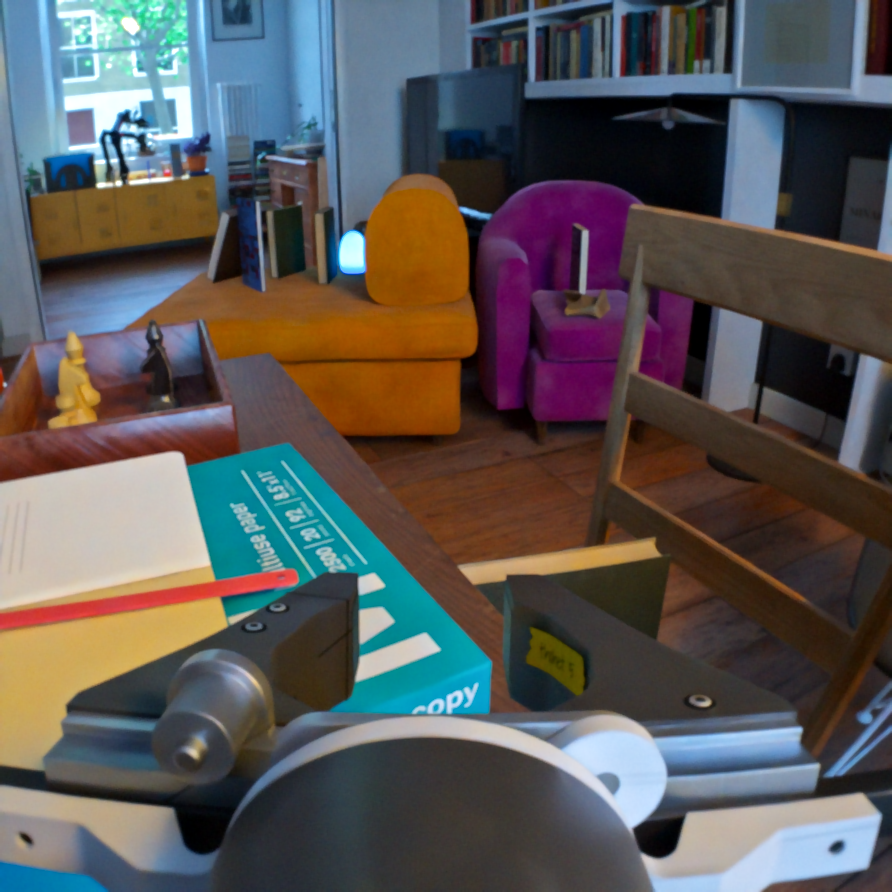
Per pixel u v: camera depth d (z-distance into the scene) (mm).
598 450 2245
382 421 2177
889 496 505
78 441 442
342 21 3409
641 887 66
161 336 622
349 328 2026
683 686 122
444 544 1770
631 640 143
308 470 379
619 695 120
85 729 105
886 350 501
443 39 3623
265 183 5790
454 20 3481
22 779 99
